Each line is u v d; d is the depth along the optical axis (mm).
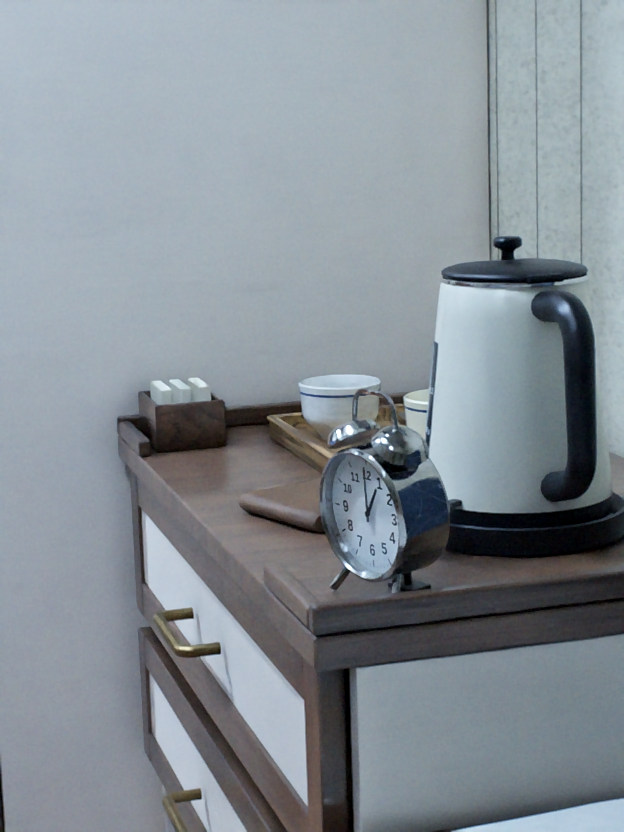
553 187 1775
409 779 1172
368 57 1873
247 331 1886
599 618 1191
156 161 1825
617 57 1612
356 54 1868
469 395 1325
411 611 1149
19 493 1843
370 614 1141
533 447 1314
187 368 1874
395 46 1880
